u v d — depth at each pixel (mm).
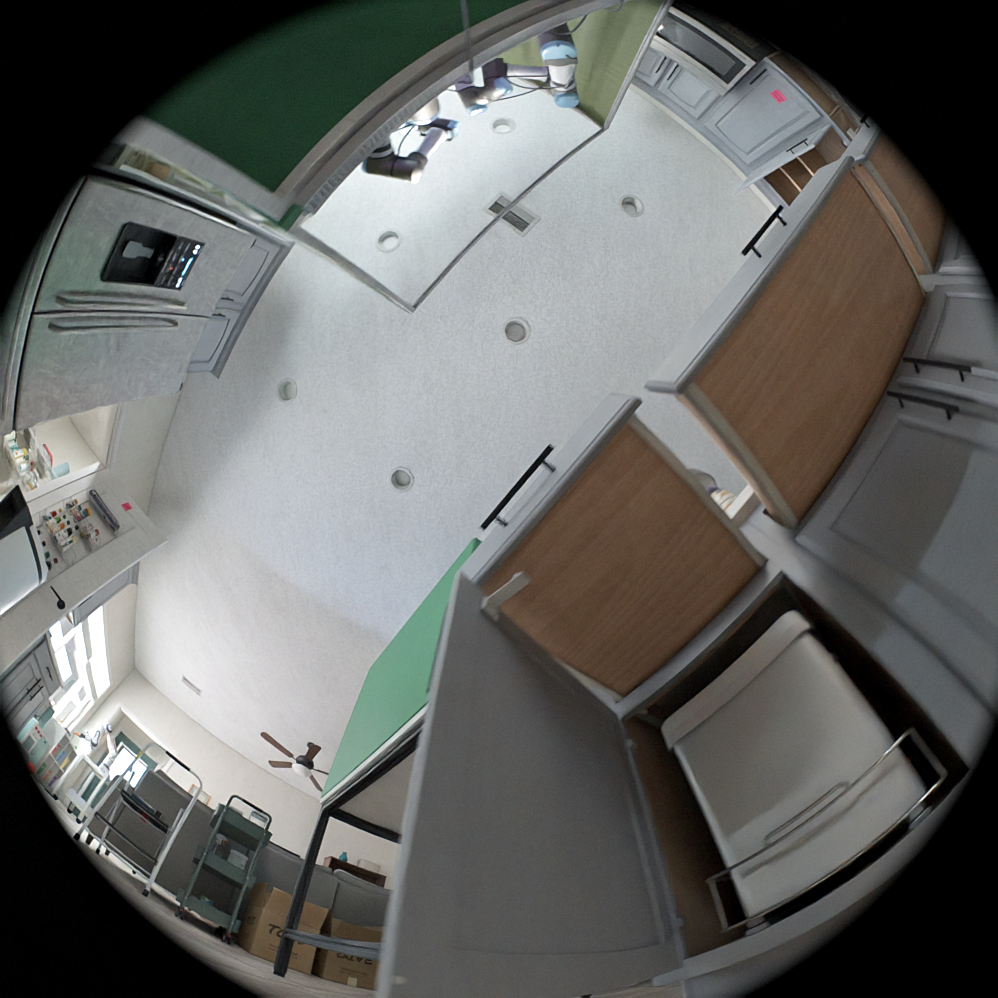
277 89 322
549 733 473
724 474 2640
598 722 629
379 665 1809
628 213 1998
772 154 1167
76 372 707
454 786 277
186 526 2795
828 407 544
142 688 3499
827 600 469
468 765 315
